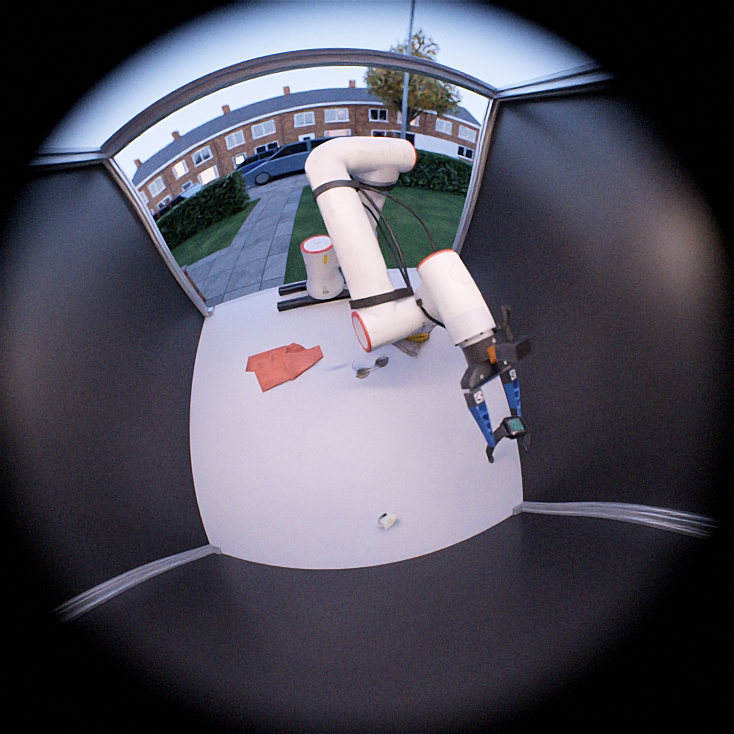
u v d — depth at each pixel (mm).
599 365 214
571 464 292
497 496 519
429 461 588
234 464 580
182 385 623
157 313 464
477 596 150
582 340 269
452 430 622
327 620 161
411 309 363
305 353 730
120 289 231
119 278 213
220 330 789
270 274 1923
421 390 675
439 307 305
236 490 544
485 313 267
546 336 414
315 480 571
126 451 239
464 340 283
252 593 219
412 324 370
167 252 428
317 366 713
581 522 145
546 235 273
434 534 489
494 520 481
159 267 421
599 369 215
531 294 435
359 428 633
